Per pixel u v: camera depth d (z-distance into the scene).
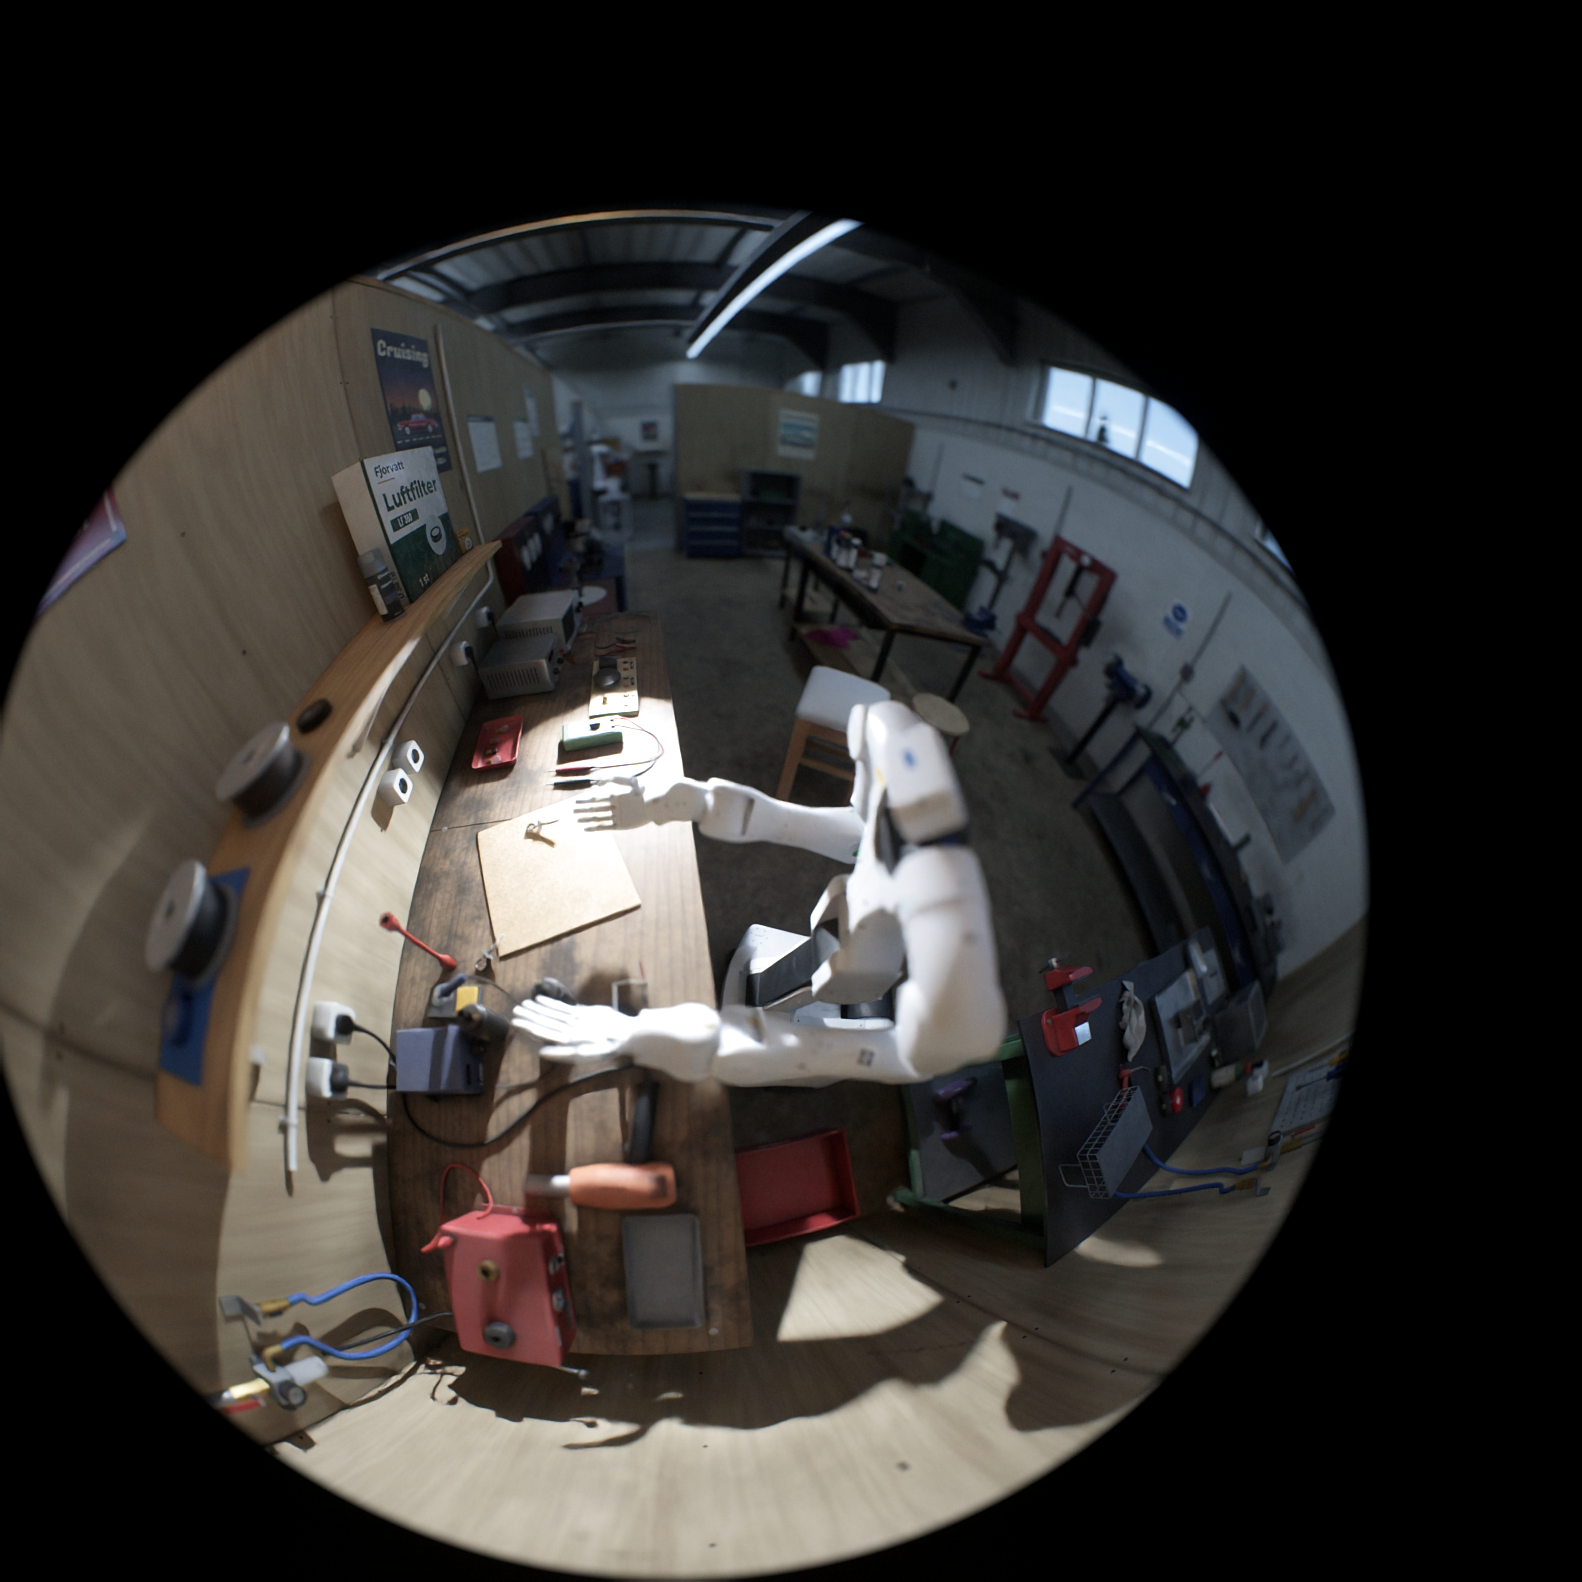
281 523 0.286
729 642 3.019
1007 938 1.711
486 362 0.619
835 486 3.507
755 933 1.375
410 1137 0.612
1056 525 1.589
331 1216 0.383
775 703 2.580
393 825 0.812
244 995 0.235
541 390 1.384
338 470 0.345
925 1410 0.171
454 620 1.052
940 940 0.346
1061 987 0.657
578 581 2.003
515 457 1.298
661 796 0.716
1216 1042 0.506
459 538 0.768
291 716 0.454
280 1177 0.320
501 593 1.442
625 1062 0.700
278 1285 0.199
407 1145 0.603
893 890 0.444
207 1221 0.154
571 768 1.040
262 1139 0.318
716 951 1.744
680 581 3.808
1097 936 1.670
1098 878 1.868
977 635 1.621
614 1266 0.513
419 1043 0.620
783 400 2.428
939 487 2.734
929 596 1.867
